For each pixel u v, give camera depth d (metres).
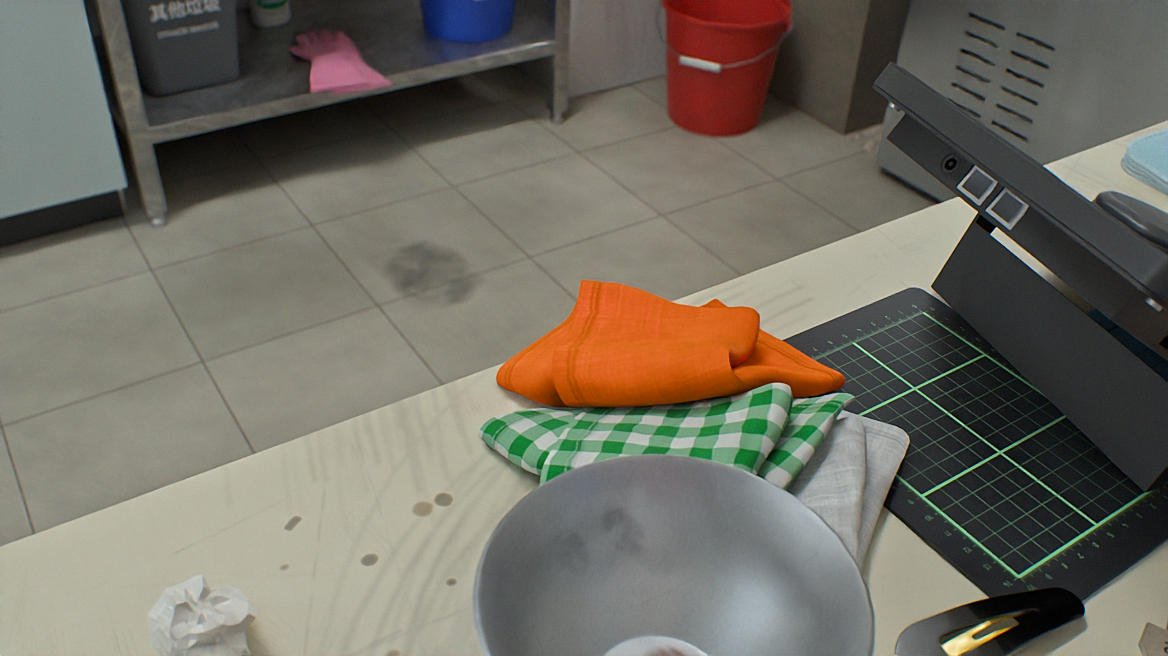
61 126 1.762
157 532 0.403
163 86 1.935
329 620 0.374
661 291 1.846
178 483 0.425
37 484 1.422
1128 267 0.349
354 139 2.264
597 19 2.381
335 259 1.890
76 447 1.483
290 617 0.374
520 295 1.821
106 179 1.855
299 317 1.748
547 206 2.065
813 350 0.506
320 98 1.996
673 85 2.318
